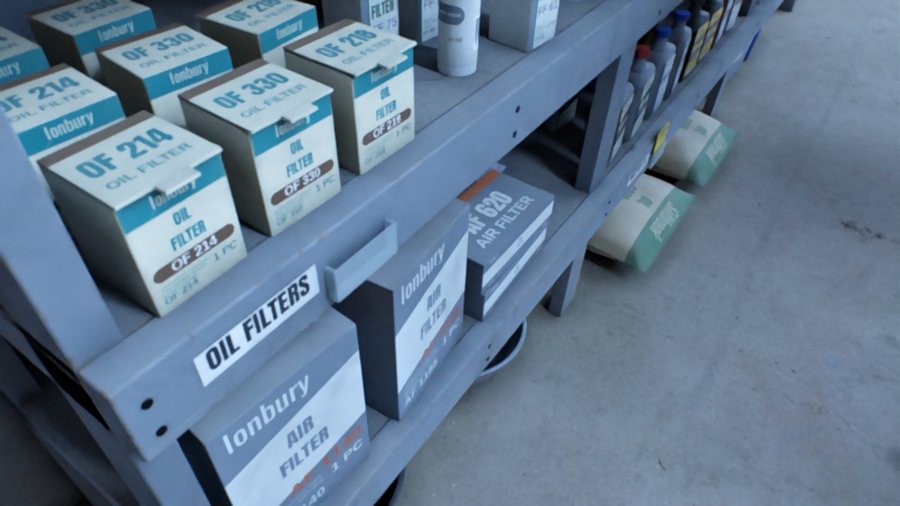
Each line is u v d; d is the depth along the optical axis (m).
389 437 0.910
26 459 1.093
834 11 3.351
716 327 1.642
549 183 1.394
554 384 1.493
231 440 0.608
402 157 0.623
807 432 1.413
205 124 0.489
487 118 0.702
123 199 0.389
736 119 2.460
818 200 2.073
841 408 1.463
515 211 1.091
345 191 0.578
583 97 1.696
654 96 1.562
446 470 1.321
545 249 1.227
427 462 1.334
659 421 1.424
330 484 0.830
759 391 1.493
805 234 1.939
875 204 2.065
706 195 2.078
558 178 1.409
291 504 0.769
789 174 2.183
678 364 1.547
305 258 0.523
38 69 0.563
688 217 1.987
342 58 0.545
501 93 0.727
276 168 0.495
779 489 1.309
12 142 0.327
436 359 0.979
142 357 0.430
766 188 2.116
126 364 0.426
